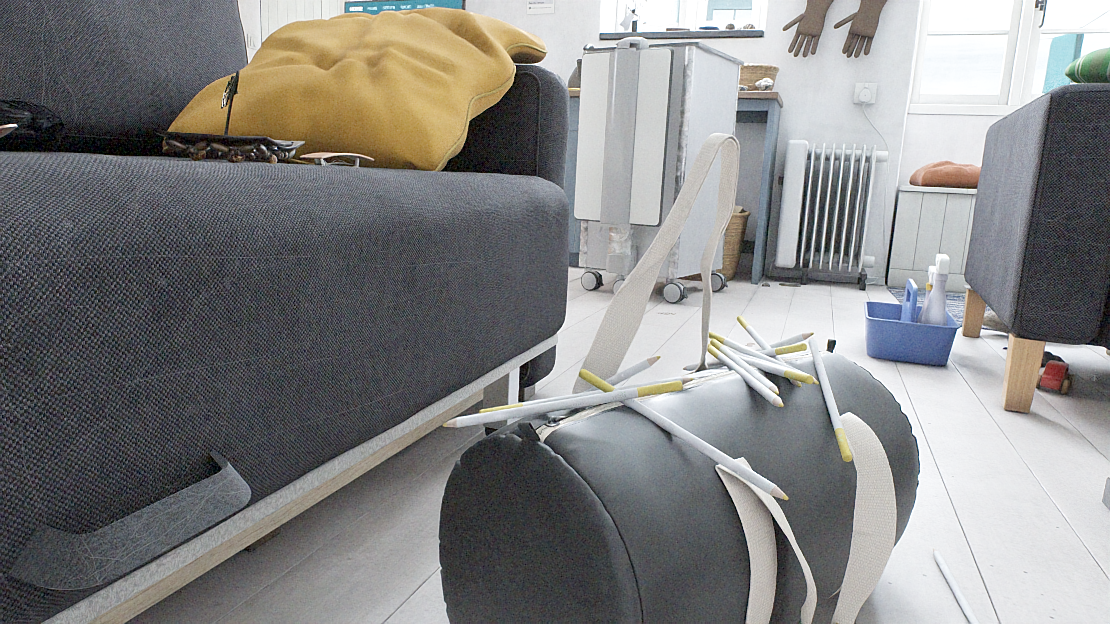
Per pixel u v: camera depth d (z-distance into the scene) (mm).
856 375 775
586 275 2698
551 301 1127
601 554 483
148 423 441
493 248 897
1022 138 1515
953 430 1316
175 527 430
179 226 455
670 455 547
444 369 810
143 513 416
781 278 3318
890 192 3174
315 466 631
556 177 1281
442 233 771
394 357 705
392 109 972
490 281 899
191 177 483
